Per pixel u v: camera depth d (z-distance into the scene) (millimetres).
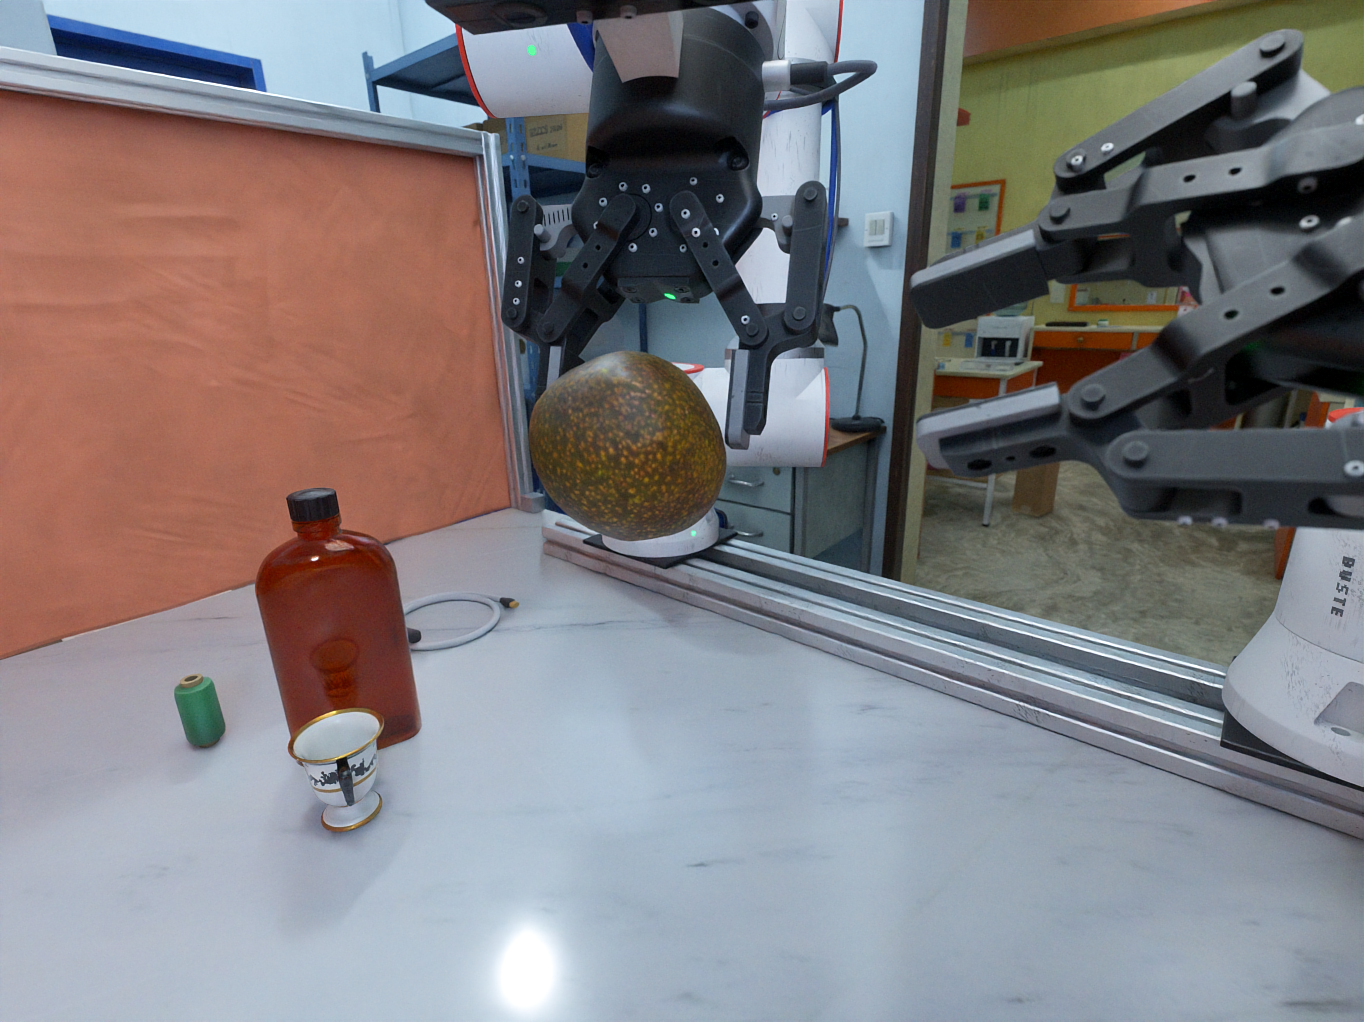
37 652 708
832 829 449
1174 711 501
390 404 961
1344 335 141
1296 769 433
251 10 2683
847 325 2117
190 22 2546
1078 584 2716
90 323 700
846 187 2009
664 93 256
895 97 1860
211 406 798
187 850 446
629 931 382
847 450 2003
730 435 268
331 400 898
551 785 497
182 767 526
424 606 790
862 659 641
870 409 2139
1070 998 340
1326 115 161
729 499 1955
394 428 972
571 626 733
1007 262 201
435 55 2264
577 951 371
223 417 808
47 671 670
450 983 355
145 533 768
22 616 706
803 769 506
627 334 2717
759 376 270
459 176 977
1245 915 381
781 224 274
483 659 671
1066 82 4651
